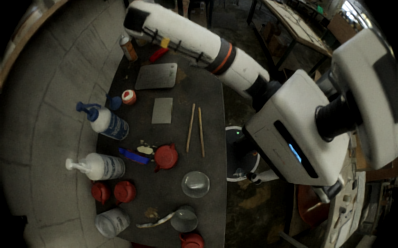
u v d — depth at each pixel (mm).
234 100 1586
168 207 461
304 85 235
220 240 416
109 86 629
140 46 724
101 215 323
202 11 2062
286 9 1222
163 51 671
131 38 767
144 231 419
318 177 209
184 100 597
